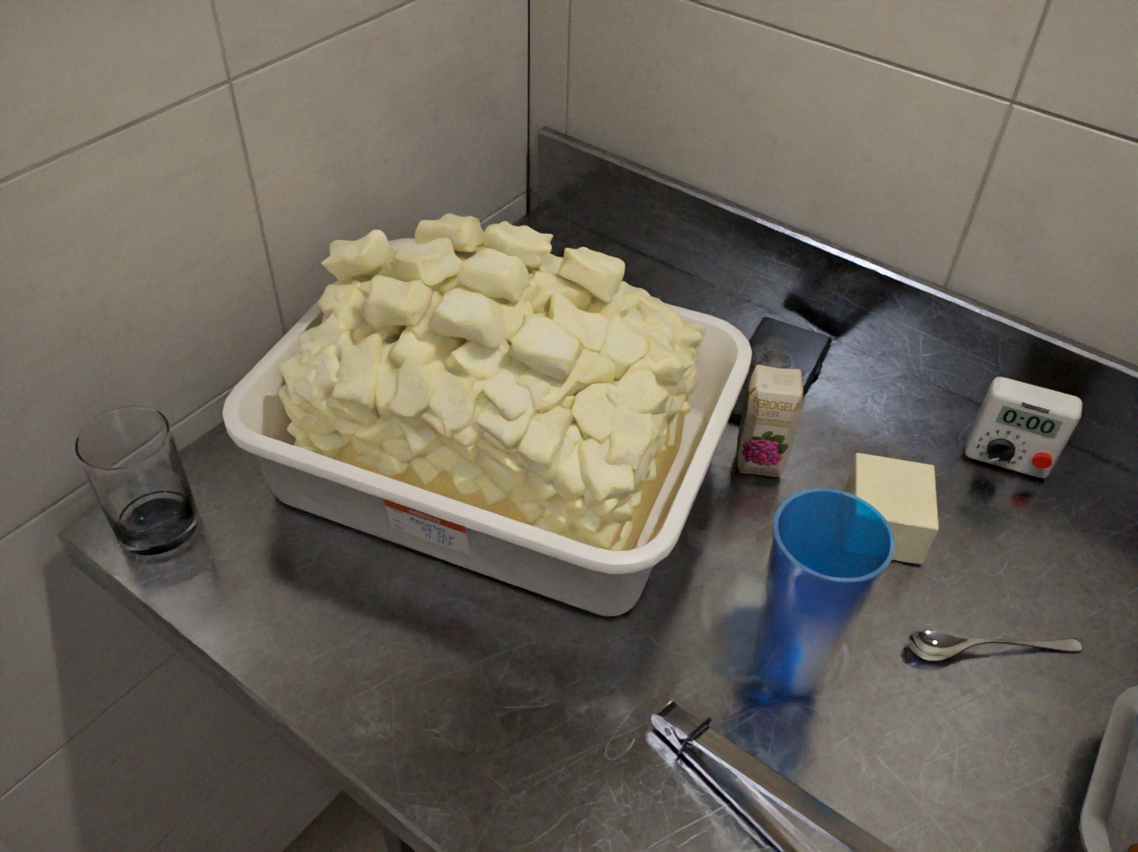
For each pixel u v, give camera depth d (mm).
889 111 889
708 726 689
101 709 1020
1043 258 878
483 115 1091
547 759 703
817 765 705
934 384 995
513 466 734
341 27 876
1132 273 838
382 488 745
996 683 756
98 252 780
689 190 1051
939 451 929
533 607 793
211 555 820
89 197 752
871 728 727
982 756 714
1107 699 749
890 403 974
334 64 888
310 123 896
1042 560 841
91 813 1082
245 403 816
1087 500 891
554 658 761
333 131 923
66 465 846
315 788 1481
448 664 754
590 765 700
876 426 950
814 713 734
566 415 728
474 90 1060
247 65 814
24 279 739
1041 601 811
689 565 827
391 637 770
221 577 805
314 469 762
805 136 954
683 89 1009
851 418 957
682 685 747
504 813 674
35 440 810
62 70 692
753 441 866
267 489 872
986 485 900
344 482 758
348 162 956
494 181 1162
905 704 742
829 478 901
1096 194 820
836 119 925
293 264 958
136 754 1100
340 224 986
